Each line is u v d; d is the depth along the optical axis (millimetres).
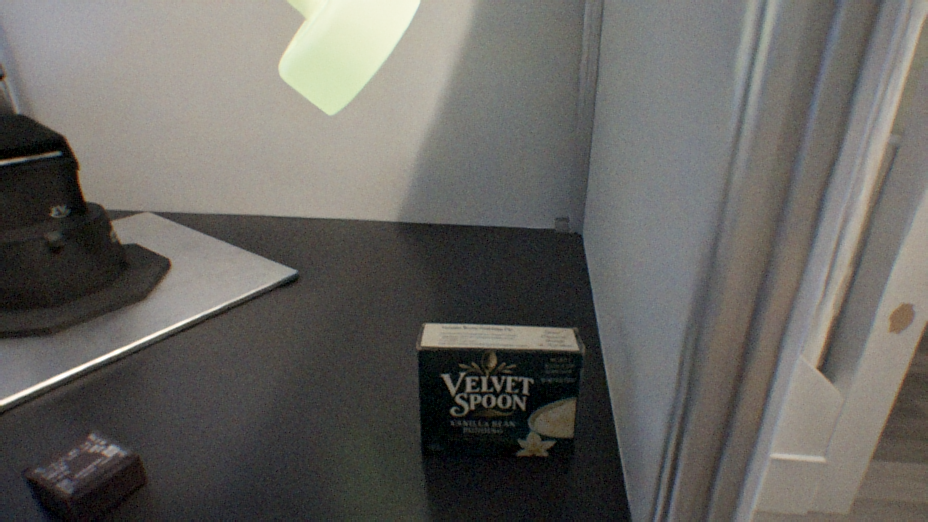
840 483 1128
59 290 533
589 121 690
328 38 415
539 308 566
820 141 123
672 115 278
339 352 492
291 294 594
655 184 310
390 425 405
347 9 411
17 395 424
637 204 362
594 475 361
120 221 779
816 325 999
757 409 155
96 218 559
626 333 380
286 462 372
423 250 704
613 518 330
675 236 261
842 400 1048
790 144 128
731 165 140
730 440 162
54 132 557
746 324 149
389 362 478
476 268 654
